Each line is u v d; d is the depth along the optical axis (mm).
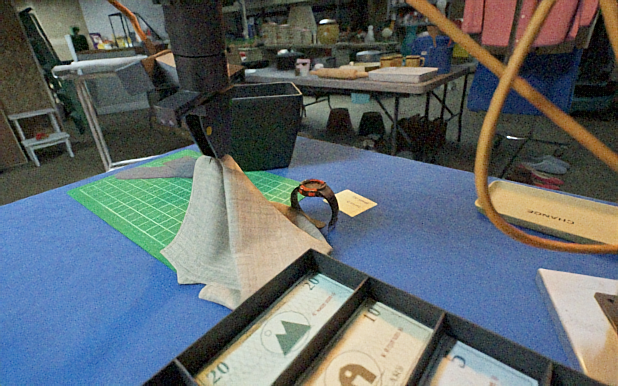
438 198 552
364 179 638
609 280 339
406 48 2335
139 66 345
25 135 3231
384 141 3048
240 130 644
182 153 847
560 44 1362
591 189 1990
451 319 263
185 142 3440
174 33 314
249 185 431
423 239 452
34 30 3144
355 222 502
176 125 319
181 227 474
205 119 363
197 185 457
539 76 1557
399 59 1954
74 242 503
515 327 315
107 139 3750
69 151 3230
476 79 1730
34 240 516
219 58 337
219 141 401
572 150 2558
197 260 418
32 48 3440
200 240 424
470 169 2365
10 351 329
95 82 4882
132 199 621
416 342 266
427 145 2815
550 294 328
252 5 8519
